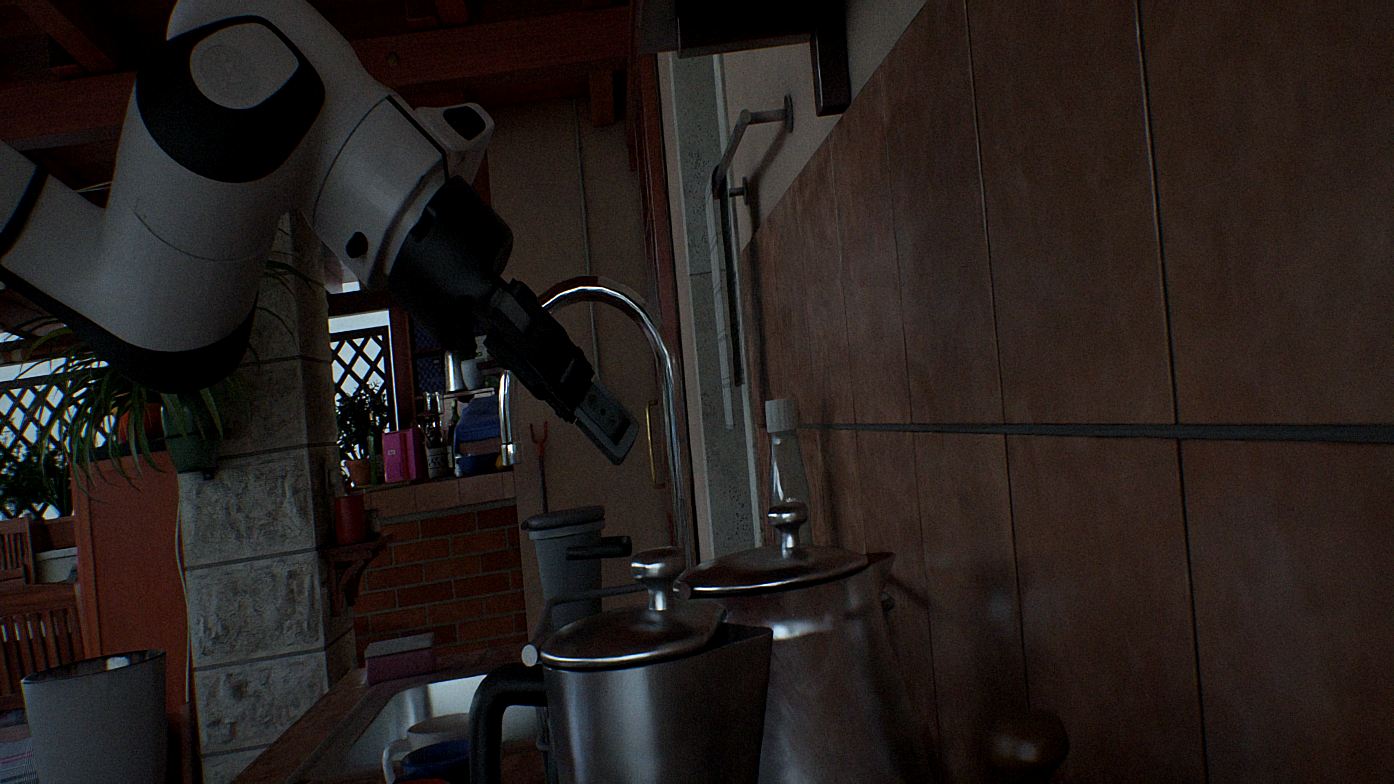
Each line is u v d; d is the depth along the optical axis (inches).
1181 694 17.96
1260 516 15.28
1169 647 18.25
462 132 31.15
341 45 29.85
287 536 155.05
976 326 26.57
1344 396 13.29
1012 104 23.10
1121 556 19.77
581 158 215.38
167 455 159.31
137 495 159.10
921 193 30.14
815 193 44.69
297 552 155.23
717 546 113.37
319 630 155.11
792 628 24.78
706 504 121.76
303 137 27.59
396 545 211.99
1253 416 15.27
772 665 24.66
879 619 26.35
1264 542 15.23
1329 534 13.78
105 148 203.86
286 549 155.02
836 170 40.50
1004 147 23.77
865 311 37.87
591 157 215.52
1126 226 18.54
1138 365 18.54
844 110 39.43
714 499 113.42
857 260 38.40
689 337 125.81
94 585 158.27
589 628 19.43
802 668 24.62
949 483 29.82
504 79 170.98
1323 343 13.61
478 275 29.07
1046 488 23.03
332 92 29.02
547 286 214.52
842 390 42.73
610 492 214.74
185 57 25.91
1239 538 15.86
